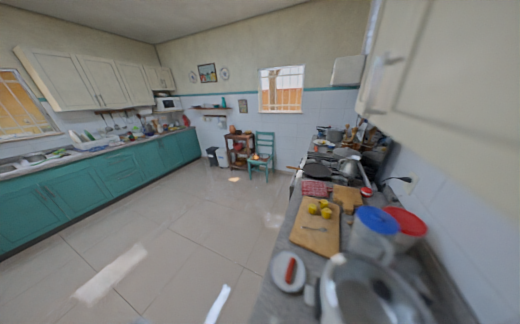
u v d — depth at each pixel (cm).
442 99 21.3
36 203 158.8
